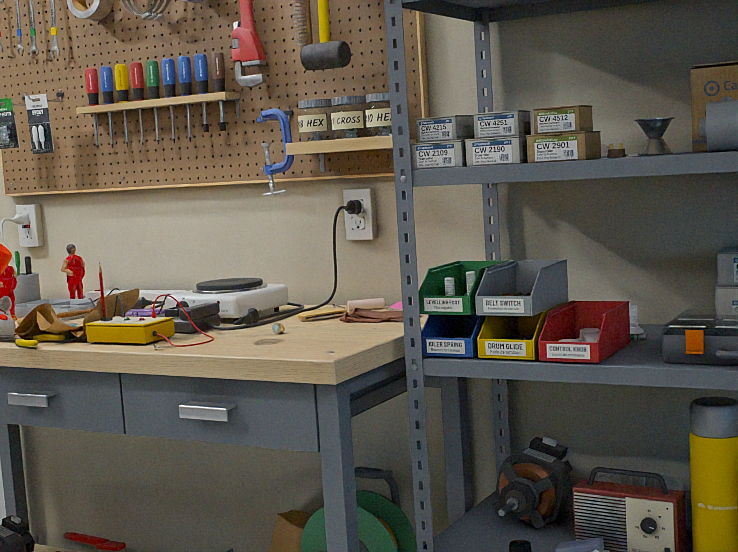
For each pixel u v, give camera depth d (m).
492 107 2.232
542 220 2.266
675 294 2.149
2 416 2.301
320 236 2.538
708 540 1.815
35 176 2.926
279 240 2.596
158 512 2.897
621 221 2.184
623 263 2.193
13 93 2.927
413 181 1.911
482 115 1.858
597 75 2.170
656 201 2.145
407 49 2.339
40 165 2.912
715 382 1.698
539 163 1.794
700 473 1.811
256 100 2.546
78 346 2.148
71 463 3.034
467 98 2.313
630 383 1.765
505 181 1.827
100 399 2.156
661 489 1.899
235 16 2.545
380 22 2.362
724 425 1.784
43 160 2.904
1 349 2.212
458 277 2.102
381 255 2.465
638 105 2.138
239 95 2.564
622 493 1.894
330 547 1.931
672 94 2.103
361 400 2.101
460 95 2.320
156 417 2.089
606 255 2.208
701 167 1.667
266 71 2.522
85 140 2.822
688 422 2.169
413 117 2.352
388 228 2.447
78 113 2.743
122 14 2.710
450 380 2.333
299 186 2.549
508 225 2.304
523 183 2.276
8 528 2.849
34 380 2.240
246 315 2.282
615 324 1.876
